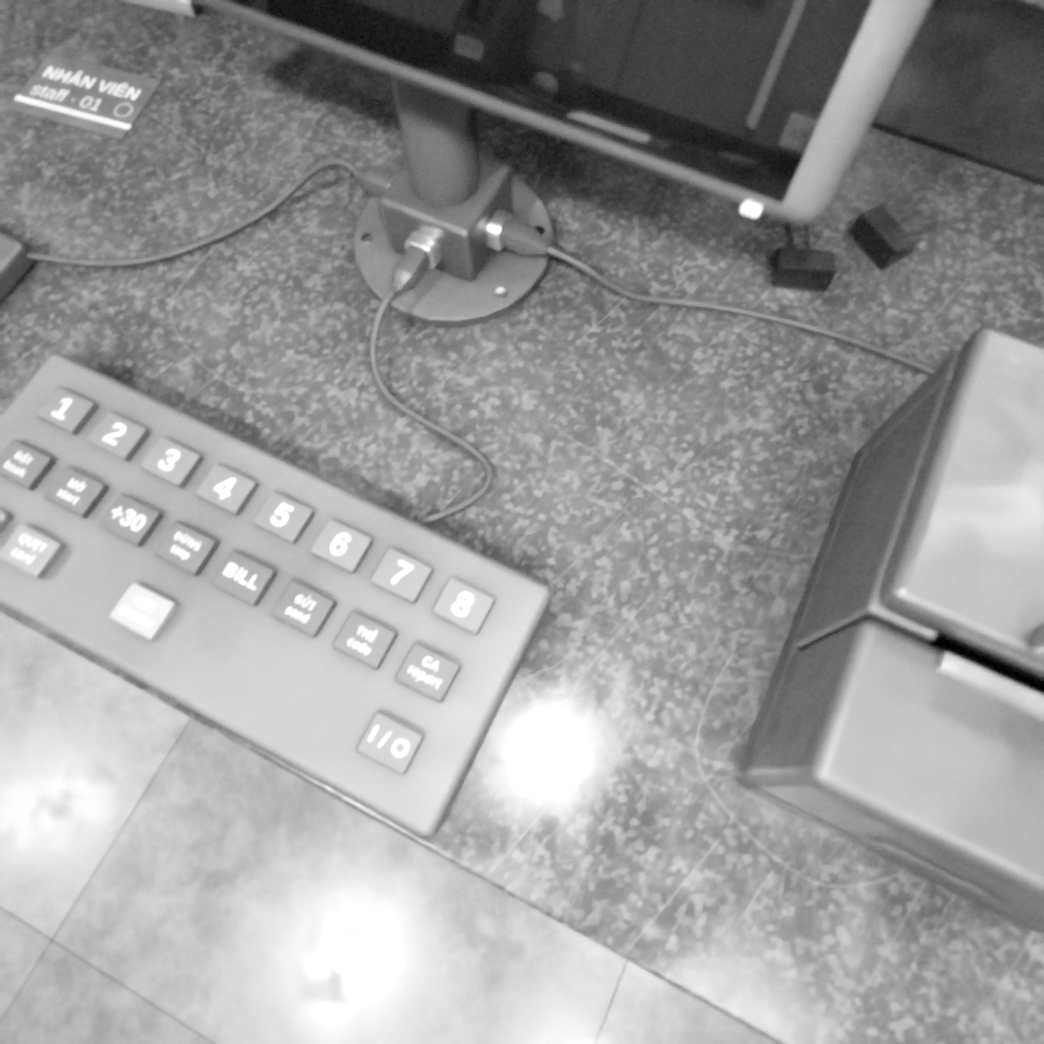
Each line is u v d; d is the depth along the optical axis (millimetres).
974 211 448
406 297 420
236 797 1178
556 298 428
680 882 322
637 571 371
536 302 427
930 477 263
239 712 323
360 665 330
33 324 424
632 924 317
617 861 325
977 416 268
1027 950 313
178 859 1148
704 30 186
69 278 435
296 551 349
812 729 260
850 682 255
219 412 404
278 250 441
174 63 495
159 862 1146
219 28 507
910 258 437
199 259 439
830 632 298
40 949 1106
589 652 357
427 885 1133
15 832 1162
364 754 312
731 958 312
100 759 1200
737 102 194
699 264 436
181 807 1174
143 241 444
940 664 253
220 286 433
